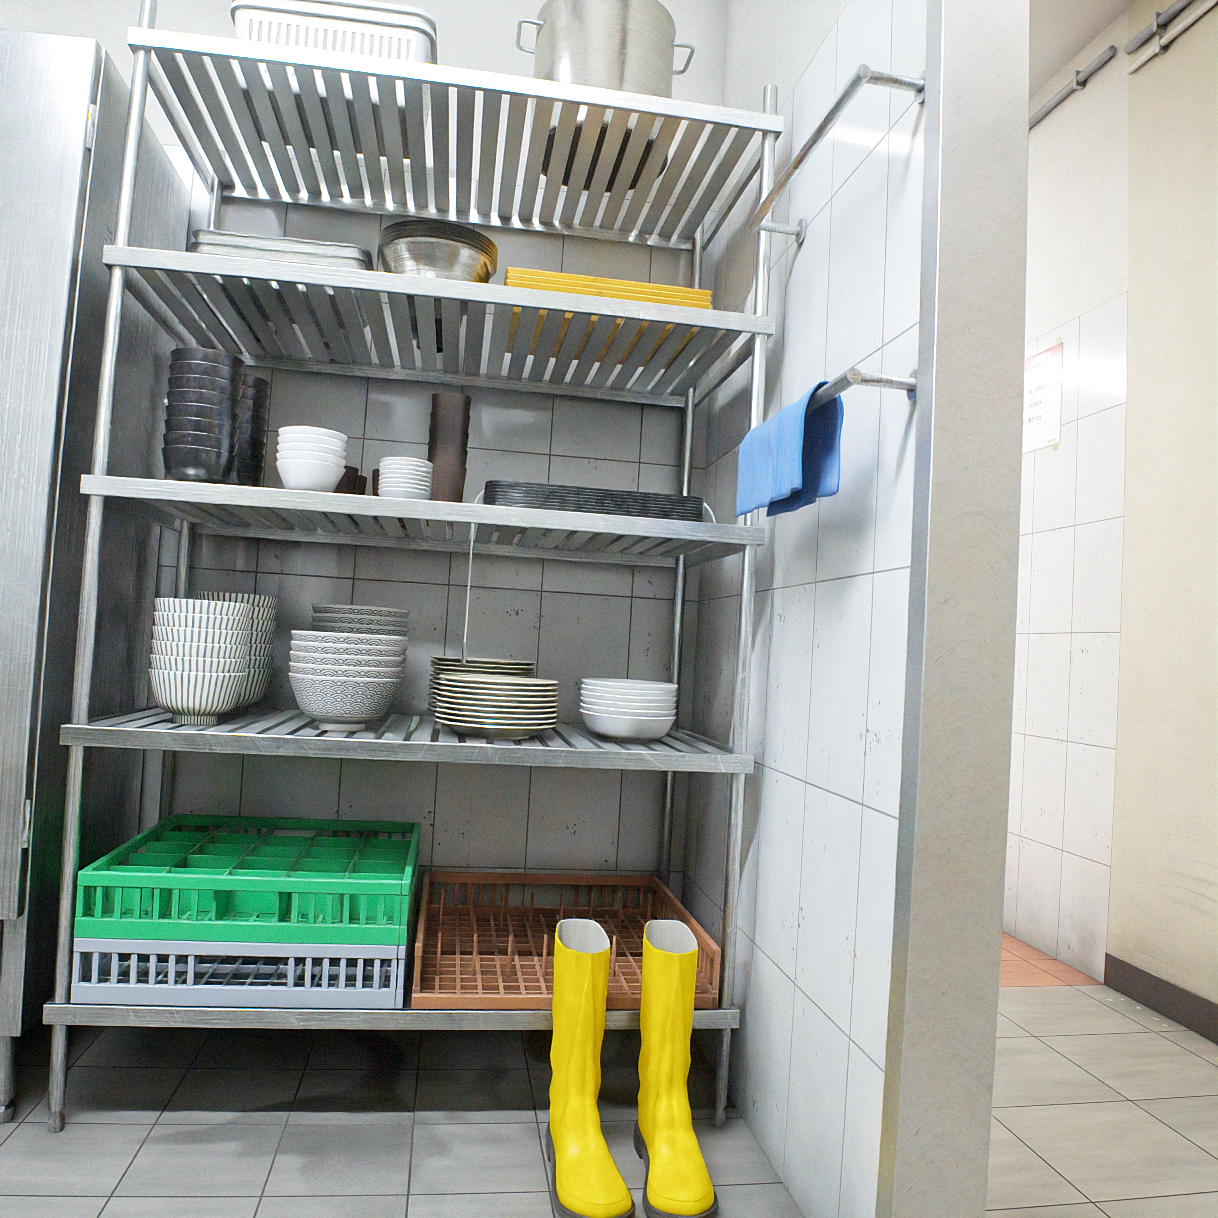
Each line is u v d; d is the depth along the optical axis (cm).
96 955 139.6
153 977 140.8
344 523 179.7
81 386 146.0
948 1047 105.1
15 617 135.8
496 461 205.3
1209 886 204.2
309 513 167.5
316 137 175.1
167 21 197.3
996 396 108.9
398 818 199.3
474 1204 128.3
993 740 107.3
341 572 199.2
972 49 110.2
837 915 126.3
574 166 181.4
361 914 146.0
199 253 155.7
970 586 107.5
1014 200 110.3
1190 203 221.8
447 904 200.2
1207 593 210.9
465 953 172.1
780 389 163.9
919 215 115.2
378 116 168.3
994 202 109.8
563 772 205.2
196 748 142.2
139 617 181.3
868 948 116.4
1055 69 276.2
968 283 108.9
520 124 167.4
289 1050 173.1
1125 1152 150.3
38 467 137.0
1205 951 203.8
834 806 129.8
